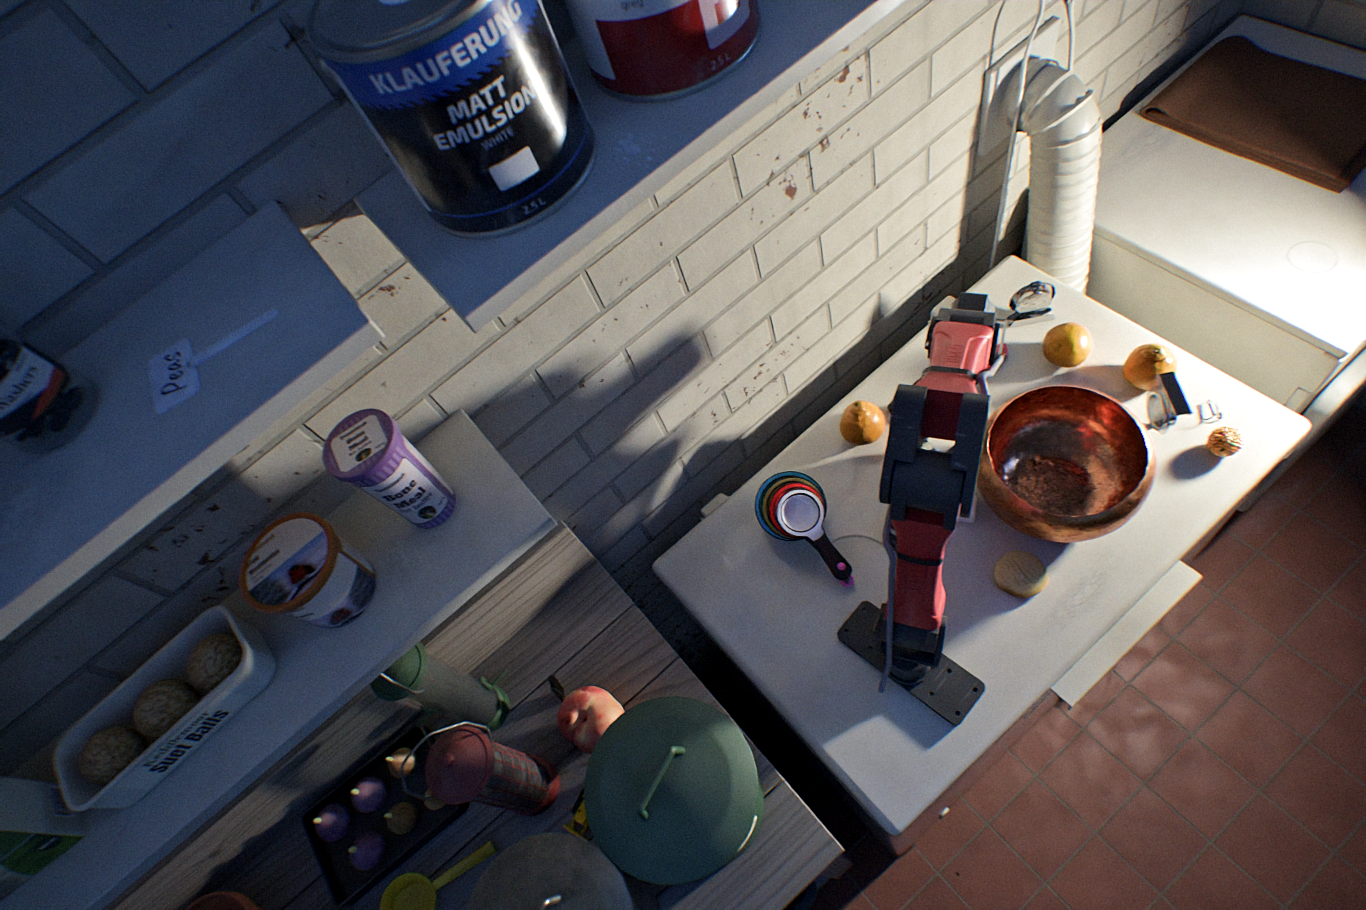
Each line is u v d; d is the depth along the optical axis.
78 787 0.736
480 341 0.854
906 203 1.208
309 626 0.806
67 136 0.516
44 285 0.561
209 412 0.520
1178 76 1.446
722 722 0.886
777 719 1.418
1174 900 1.546
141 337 0.581
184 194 0.582
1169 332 1.368
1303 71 1.353
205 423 0.516
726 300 1.080
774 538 1.211
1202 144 1.359
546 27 0.522
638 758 0.874
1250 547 1.819
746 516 1.241
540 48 0.513
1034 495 1.137
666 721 0.892
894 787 1.004
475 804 1.101
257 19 0.542
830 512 1.208
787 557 1.191
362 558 0.800
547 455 1.049
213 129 0.568
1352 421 1.894
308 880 1.108
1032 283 1.219
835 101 0.965
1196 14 1.412
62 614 0.738
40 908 0.731
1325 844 1.527
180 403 0.532
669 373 1.104
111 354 0.580
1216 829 1.583
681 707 0.903
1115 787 1.662
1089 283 1.443
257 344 0.541
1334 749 1.596
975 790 1.727
